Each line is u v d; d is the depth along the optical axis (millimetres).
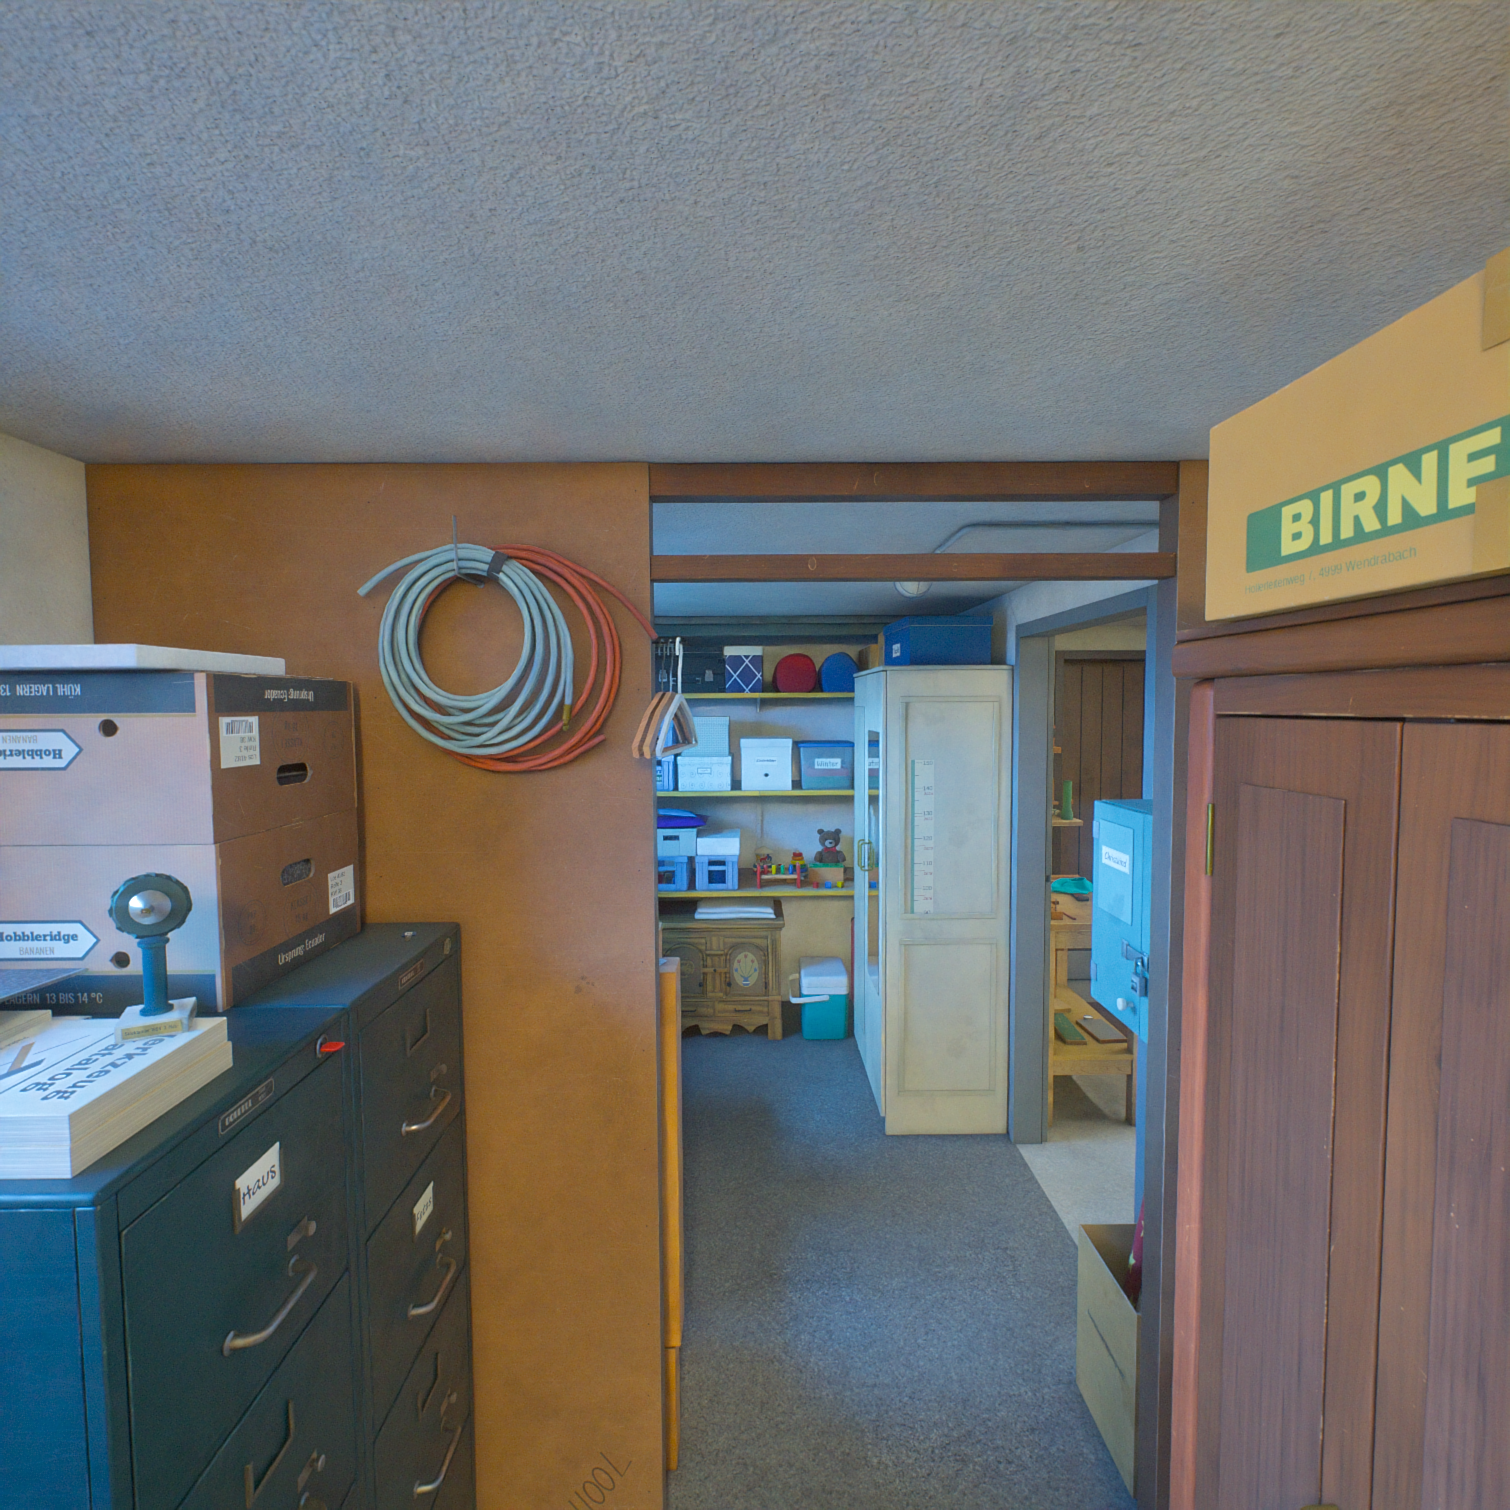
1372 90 570
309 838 1237
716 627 3921
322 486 1419
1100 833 1856
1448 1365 513
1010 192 682
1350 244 763
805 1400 1975
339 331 926
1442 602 505
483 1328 1512
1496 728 480
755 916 4093
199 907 1023
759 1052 3954
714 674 3984
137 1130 740
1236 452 682
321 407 1160
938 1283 2371
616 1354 1517
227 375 1046
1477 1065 491
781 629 3925
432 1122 1325
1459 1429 505
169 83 557
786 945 4626
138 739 1010
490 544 1428
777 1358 2103
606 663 1442
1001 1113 3189
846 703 4548
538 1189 1497
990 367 1037
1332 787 615
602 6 498
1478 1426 492
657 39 523
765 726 4552
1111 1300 1819
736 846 4005
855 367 1034
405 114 587
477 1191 1496
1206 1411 793
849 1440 1867
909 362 1020
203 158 633
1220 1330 768
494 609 1435
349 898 1360
